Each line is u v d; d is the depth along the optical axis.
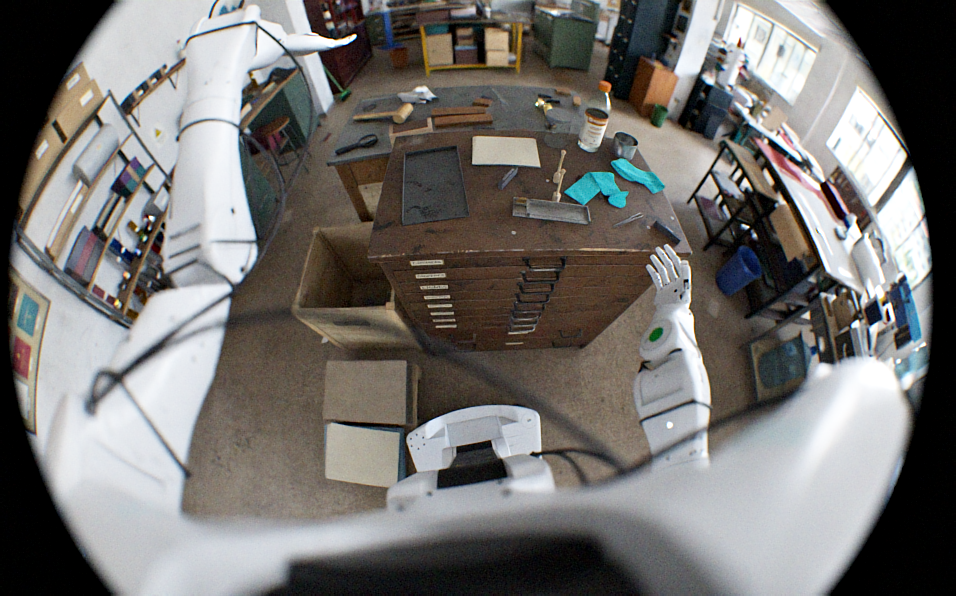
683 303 0.414
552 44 2.964
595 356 1.531
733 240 1.759
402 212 0.696
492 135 0.855
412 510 0.151
